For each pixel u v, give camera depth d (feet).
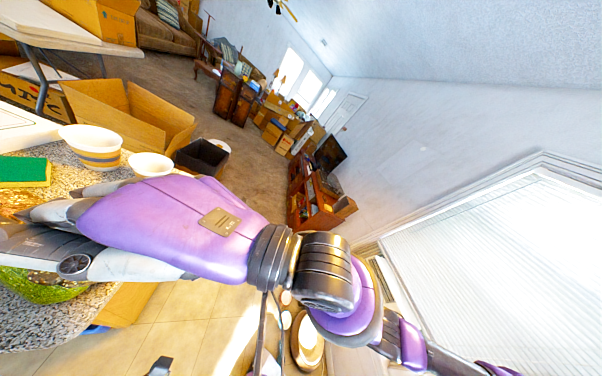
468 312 2.401
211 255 0.449
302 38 13.811
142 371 2.182
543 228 2.161
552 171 2.291
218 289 3.381
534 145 2.514
